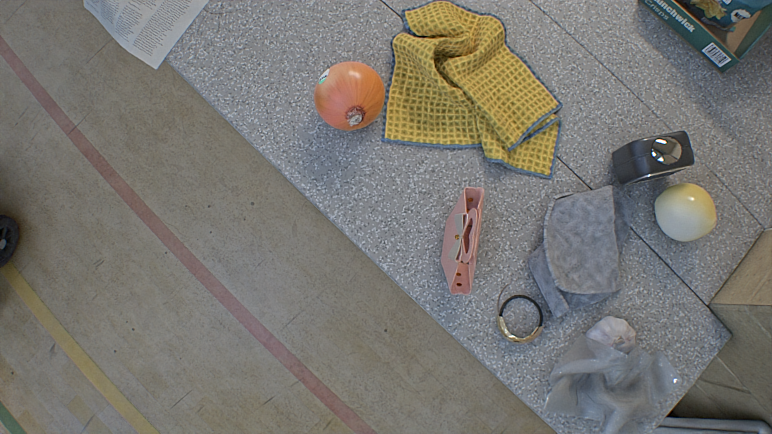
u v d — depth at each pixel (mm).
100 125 1709
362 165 767
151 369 1623
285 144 770
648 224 757
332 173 765
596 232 725
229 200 1680
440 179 764
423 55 724
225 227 1671
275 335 1635
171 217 1675
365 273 1656
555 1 794
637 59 784
